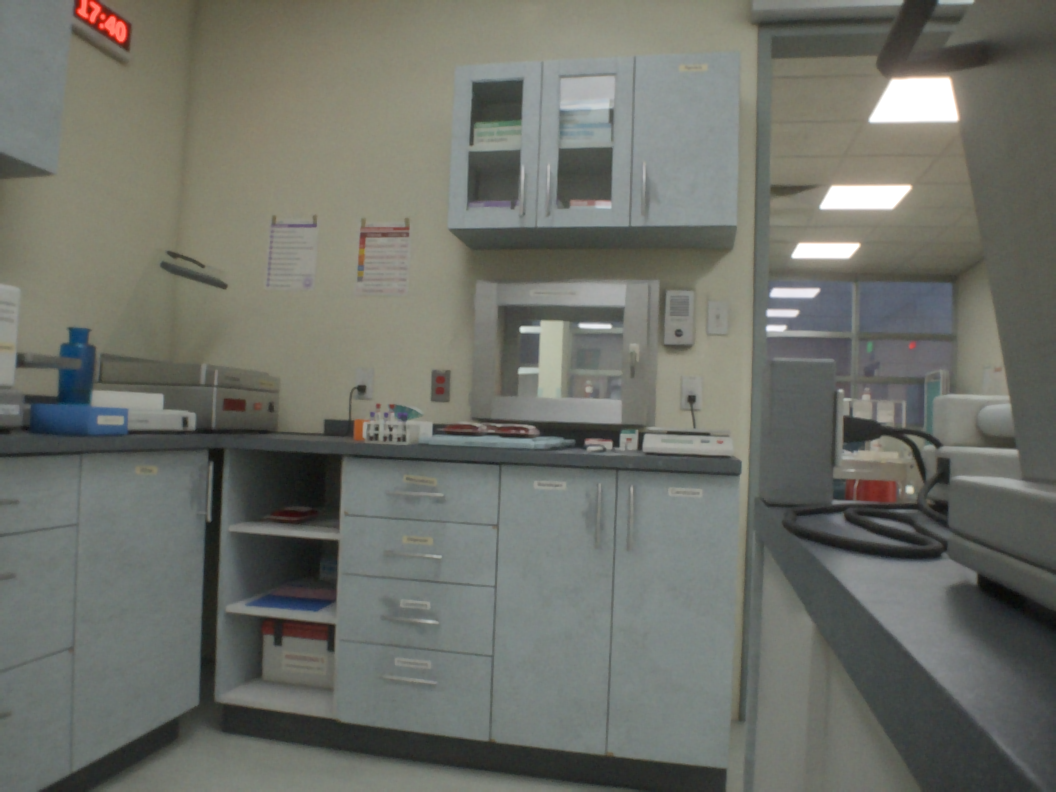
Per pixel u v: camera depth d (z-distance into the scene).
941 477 0.696
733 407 2.640
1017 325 0.342
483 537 2.099
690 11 2.728
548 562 2.060
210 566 3.009
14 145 1.990
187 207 3.102
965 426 0.729
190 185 3.104
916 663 0.230
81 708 1.770
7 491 1.562
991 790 0.166
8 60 1.953
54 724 1.689
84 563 1.779
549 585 2.057
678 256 2.700
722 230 2.430
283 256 3.002
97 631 1.822
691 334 2.644
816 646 0.426
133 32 2.791
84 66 2.567
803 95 4.178
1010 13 0.299
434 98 2.908
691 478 1.996
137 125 2.843
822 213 6.412
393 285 2.904
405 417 2.208
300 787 1.981
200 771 2.034
